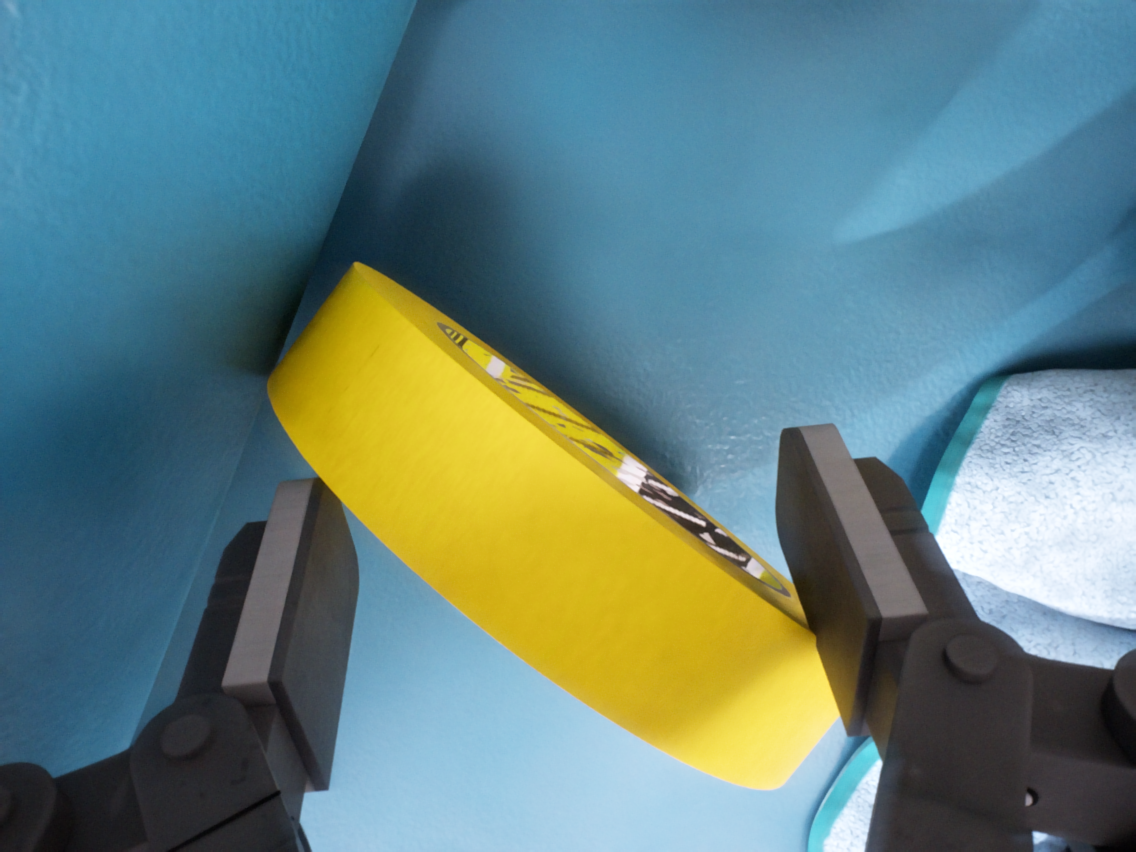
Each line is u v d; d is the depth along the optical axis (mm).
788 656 124
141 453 125
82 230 105
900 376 231
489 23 217
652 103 221
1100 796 92
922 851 74
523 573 115
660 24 219
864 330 229
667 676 118
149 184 110
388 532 119
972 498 218
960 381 232
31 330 105
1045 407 218
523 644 115
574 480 114
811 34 221
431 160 220
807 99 222
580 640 115
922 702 91
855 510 114
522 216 223
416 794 238
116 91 102
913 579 110
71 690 133
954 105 224
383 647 233
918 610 101
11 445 108
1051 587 222
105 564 128
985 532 218
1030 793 95
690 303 227
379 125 219
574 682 116
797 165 224
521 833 240
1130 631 231
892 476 124
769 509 233
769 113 222
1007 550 219
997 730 88
